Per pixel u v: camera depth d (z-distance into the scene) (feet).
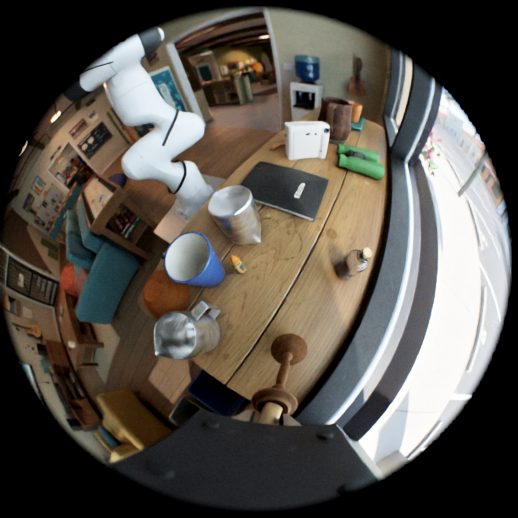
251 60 12.733
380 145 1.409
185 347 0.847
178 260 0.884
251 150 6.197
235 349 0.880
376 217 1.043
